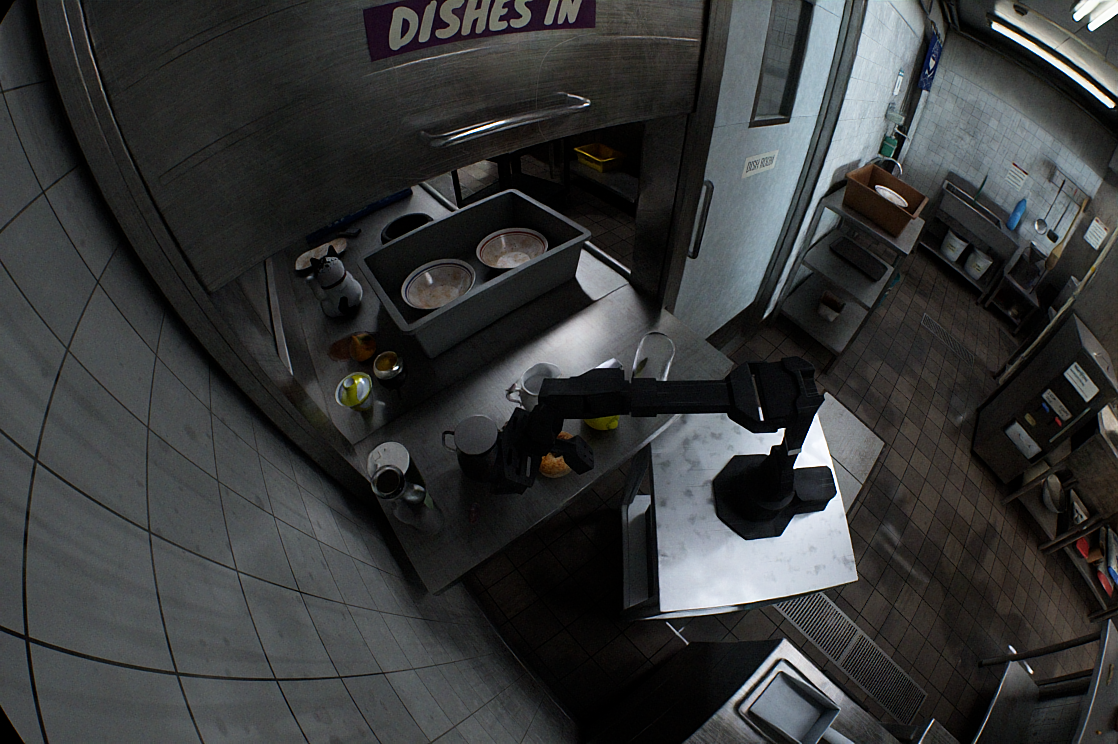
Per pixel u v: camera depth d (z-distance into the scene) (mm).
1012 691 556
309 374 815
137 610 91
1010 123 1643
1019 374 1382
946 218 2476
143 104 142
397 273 1063
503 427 781
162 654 89
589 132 3433
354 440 786
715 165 943
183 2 109
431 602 733
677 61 522
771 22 669
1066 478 1143
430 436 801
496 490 605
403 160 385
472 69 358
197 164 220
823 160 1261
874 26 857
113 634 64
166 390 233
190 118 188
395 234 1339
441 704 381
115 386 156
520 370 915
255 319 639
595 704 1053
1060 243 1633
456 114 387
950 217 2434
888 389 1916
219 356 342
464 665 596
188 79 163
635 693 975
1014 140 1697
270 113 246
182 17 119
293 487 446
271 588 249
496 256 1146
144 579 110
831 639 1127
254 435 404
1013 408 1293
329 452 566
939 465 1576
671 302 1061
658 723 620
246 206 286
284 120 262
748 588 673
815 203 1525
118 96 116
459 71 350
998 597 1025
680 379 903
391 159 374
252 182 277
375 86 304
